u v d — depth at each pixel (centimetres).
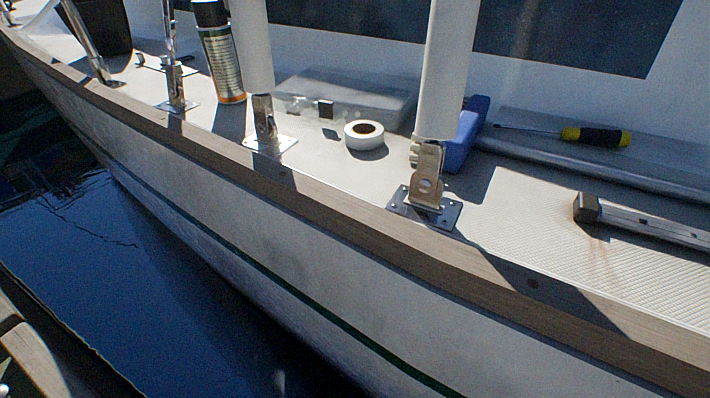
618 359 24.5
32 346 67.7
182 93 67.3
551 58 313.6
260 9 42.1
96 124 79.7
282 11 374.2
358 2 349.5
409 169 48.3
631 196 42.3
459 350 35.1
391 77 73.2
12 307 76.3
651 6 262.0
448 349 36.3
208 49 61.8
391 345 44.3
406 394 53.3
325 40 79.8
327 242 38.9
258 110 51.1
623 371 25.2
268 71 47.0
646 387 24.2
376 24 355.9
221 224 60.0
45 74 93.2
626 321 23.9
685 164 47.9
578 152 51.1
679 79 47.0
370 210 34.6
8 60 397.9
